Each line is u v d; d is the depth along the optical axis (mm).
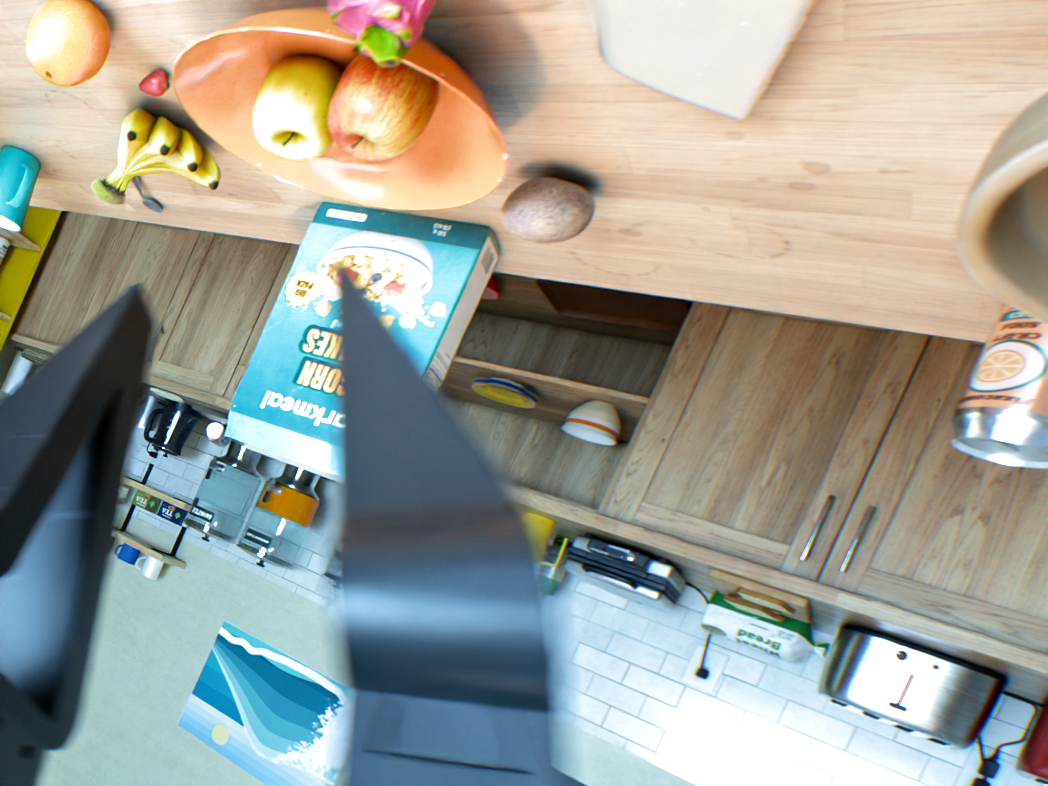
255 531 3419
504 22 588
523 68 627
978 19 437
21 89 1068
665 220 742
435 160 737
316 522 3617
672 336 2849
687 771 2617
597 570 2458
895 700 2075
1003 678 1991
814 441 2187
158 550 3955
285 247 3393
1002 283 421
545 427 3118
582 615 2904
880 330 2157
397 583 84
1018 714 2213
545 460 3089
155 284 3802
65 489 150
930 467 2034
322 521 3601
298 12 607
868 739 2382
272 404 986
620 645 2813
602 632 2854
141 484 4025
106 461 148
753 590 2182
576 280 930
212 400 3378
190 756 3725
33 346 4147
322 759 3348
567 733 2856
